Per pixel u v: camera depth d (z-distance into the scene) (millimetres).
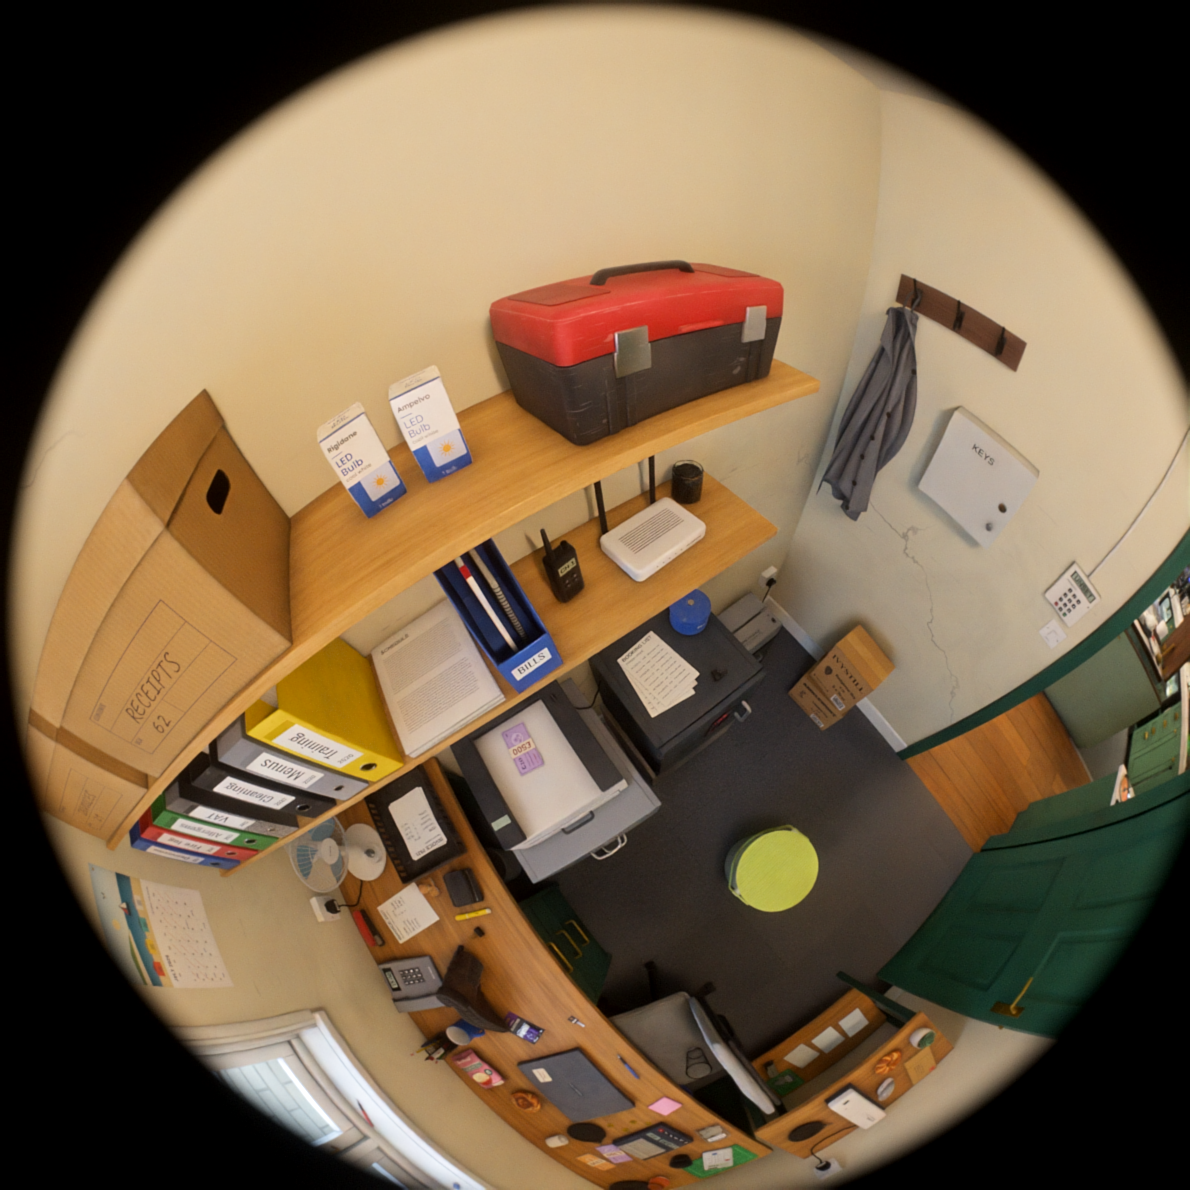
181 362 158
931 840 1362
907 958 952
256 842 440
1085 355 226
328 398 352
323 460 406
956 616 1057
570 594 721
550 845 1021
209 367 197
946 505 849
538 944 827
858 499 1097
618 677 1180
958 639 1083
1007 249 233
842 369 946
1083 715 1212
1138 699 687
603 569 767
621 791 1100
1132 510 275
